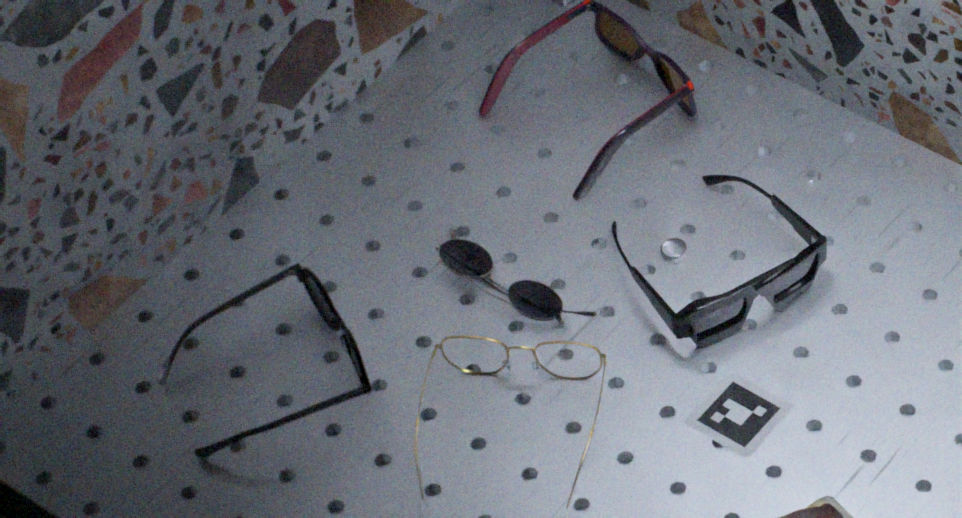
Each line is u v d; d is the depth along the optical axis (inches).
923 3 79.68
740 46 87.03
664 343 79.60
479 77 87.07
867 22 81.99
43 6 72.27
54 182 75.91
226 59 80.04
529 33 88.67
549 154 85.12
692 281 81.16
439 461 76.92
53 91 74.15
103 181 77.73
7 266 75.82
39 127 74.33
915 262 81.47
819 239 79.72
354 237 82.63
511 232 82.62
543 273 81.50
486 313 80.51
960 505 75.52
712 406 78.00
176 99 78.88
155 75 77.57
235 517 75.79
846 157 84.39
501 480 76.43
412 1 86.90
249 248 82.42
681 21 88.13
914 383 78.41
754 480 76.24
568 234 82.52
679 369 78.94
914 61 81.89
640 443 77.19
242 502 76.12
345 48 84.93
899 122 84.52
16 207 75.02
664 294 80.85
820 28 83.69
